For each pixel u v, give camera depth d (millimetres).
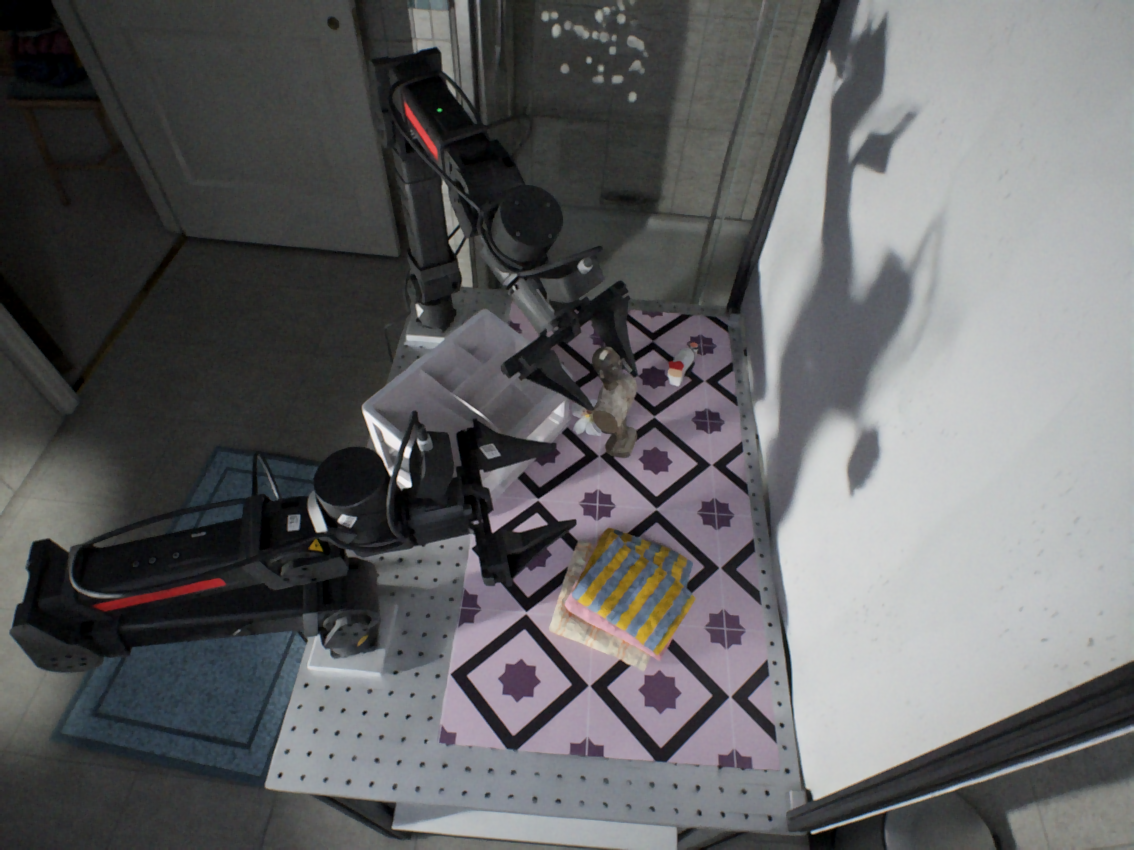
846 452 687
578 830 1102
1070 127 390
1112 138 355
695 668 804
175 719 1394
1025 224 426
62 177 2629
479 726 755
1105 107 362
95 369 2001
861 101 715
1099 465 355
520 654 808
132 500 1726
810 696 733
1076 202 381
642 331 1160
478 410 931
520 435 896
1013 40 457
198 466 1799
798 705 766
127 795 1308
